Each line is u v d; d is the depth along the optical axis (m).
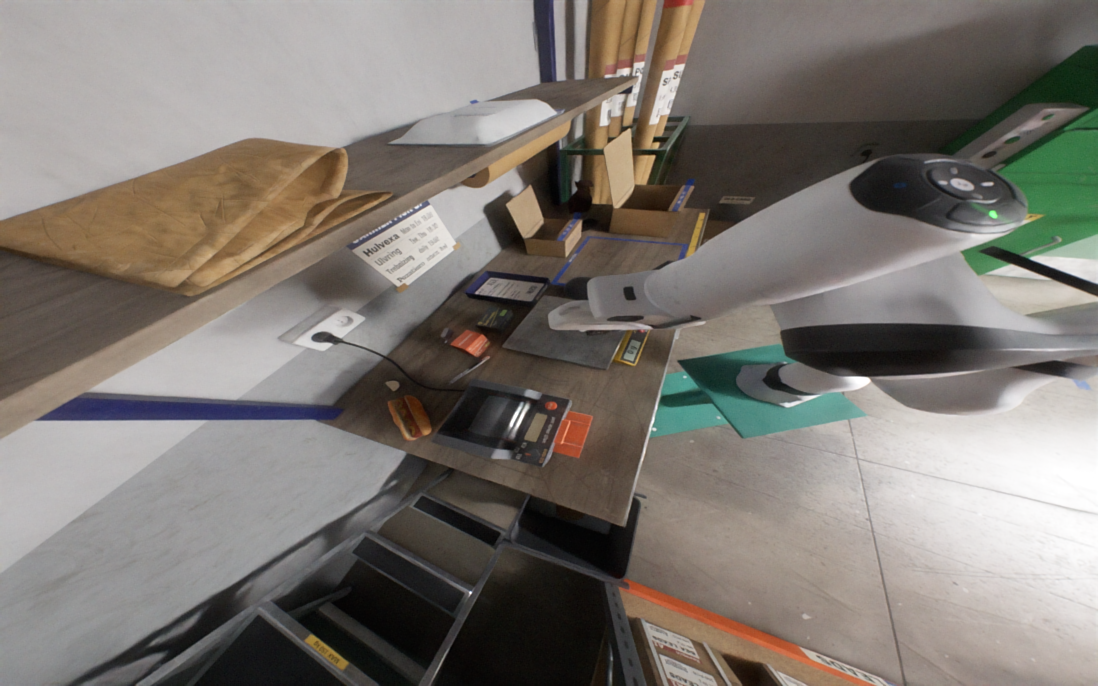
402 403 0.563
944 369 0.140
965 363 0.134
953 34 0.936
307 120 0.378
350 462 0.765
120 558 0.397
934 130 1.183
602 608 0.901
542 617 0.898
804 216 0.117
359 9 0.377
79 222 0.179
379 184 0.286
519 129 0.390
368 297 0.588
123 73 0.250
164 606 0.481
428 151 0.363
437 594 0.666
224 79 0.301
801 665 0.725
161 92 0.271
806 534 0.989
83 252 0.172
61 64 0.226
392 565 0.711
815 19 0.978
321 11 0.346
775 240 0.128
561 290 0.838
